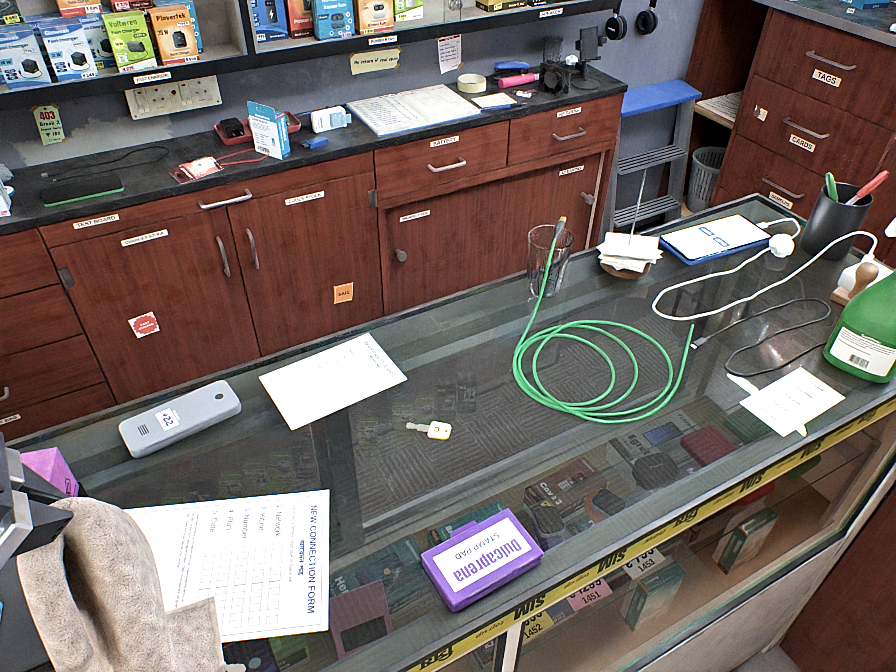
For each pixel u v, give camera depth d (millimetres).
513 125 1882
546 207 2193
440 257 2072
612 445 748
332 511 679
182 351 1776
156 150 1635
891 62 1831
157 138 1674
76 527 448
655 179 2714
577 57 2167
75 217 1437
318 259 1820
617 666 973
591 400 794
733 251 1033
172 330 1724
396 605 605
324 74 1789
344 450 738
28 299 1496
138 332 1678
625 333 892
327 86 1812
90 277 1536
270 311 1841
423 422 770
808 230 1028
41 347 1576
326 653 573
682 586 896
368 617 597
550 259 876
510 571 614
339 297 1931
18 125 1510
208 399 773
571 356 857
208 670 553
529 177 2079
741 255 1034
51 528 423
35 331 1547
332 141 1685
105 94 1560
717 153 2697
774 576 1123
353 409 783
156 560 635
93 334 1622
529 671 785
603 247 998
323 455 732
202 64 1484
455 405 790
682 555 816
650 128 2527
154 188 1496
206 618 589
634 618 872
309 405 787
